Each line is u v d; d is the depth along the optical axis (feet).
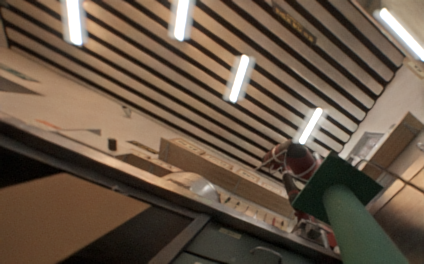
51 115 4.181
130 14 5.283
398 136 3.649
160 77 6.279
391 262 0.649
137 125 5.999
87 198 1.239
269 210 6.021
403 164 3.578
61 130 2.040
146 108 6.674
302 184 8.636
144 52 5.856
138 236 2.015
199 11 5.275
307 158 2.298
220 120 6.956
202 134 7.237
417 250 1.268
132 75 6.232
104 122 5.106
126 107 5.880
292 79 6.256
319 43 5.732
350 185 1.514
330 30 5.575
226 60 5.927
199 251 1.498
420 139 3.470
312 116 6.939
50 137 1.442
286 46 5.877
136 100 6.522
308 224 2.460
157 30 5.487
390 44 5.782
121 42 5.626
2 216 0.933
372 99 6.791
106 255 2.184
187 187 2.311
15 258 0.841
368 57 5.955
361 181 1.494
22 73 4.920
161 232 1.987
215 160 5.407
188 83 6.263
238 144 7.491
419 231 1.324
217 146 7.678
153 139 5.797
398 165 3.708
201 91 6.404
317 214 1.684
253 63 6.110
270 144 7.517
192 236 1.510
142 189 1.675
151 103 6.627
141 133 5.705
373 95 6.717
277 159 2.623
